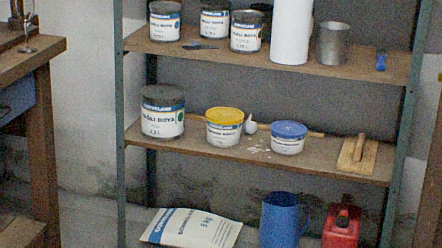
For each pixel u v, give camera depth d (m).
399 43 2.324
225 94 2.581
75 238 2.634
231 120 2.317
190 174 2.765
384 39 2.333
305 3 2.048
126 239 2.642
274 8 2.096
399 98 2.400
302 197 2.663
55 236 2.379
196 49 2.225
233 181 2.722
